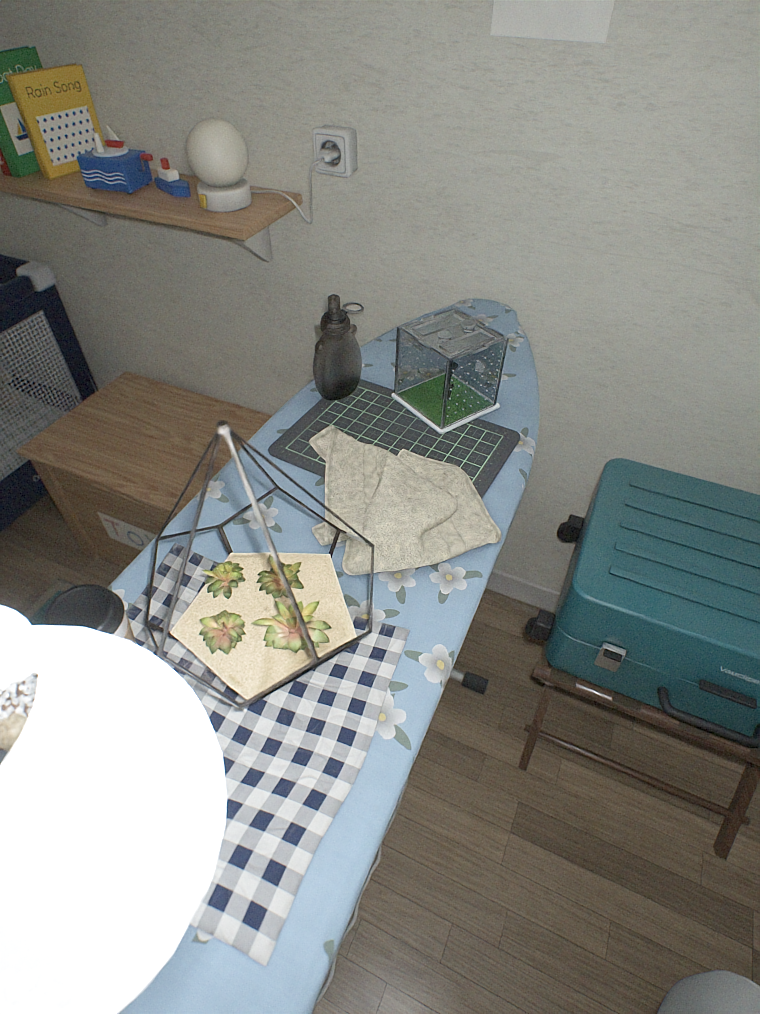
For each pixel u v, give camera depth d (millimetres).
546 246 1045
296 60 1019
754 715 901
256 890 454
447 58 922
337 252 1232
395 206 1114
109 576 1783
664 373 1105
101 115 1257
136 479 1446
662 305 1027
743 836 1286
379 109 1014
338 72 1003
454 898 1205
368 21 935
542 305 1119
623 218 964
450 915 1185
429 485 718
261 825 486
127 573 670
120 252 1498
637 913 1188
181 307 1535
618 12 803
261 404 1653
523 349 1007
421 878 1230
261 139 1140
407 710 556
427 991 1102
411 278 1199
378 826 488
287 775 514
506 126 949
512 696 1513
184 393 1700
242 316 1465
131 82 1177
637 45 817
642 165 906
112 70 1178
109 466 1479
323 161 1042
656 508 1015
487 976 1118
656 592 896
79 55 1187
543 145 945
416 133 1014
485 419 870
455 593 651
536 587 1648
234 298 1437
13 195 1527
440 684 578
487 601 1719
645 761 1398
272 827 485
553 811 1321
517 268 1093
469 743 1428
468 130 976
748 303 968
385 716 552
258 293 1395
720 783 1363
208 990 413
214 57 1075
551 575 1607
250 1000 409
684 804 1331
